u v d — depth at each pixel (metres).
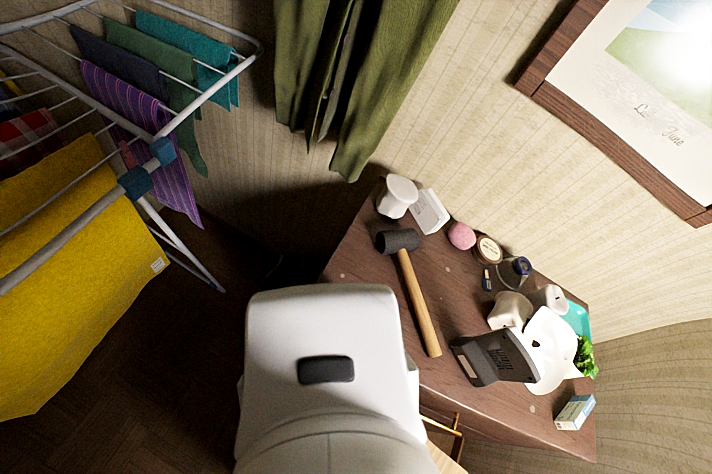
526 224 0.565
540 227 0.554
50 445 0.668
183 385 0.903
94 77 0.404
